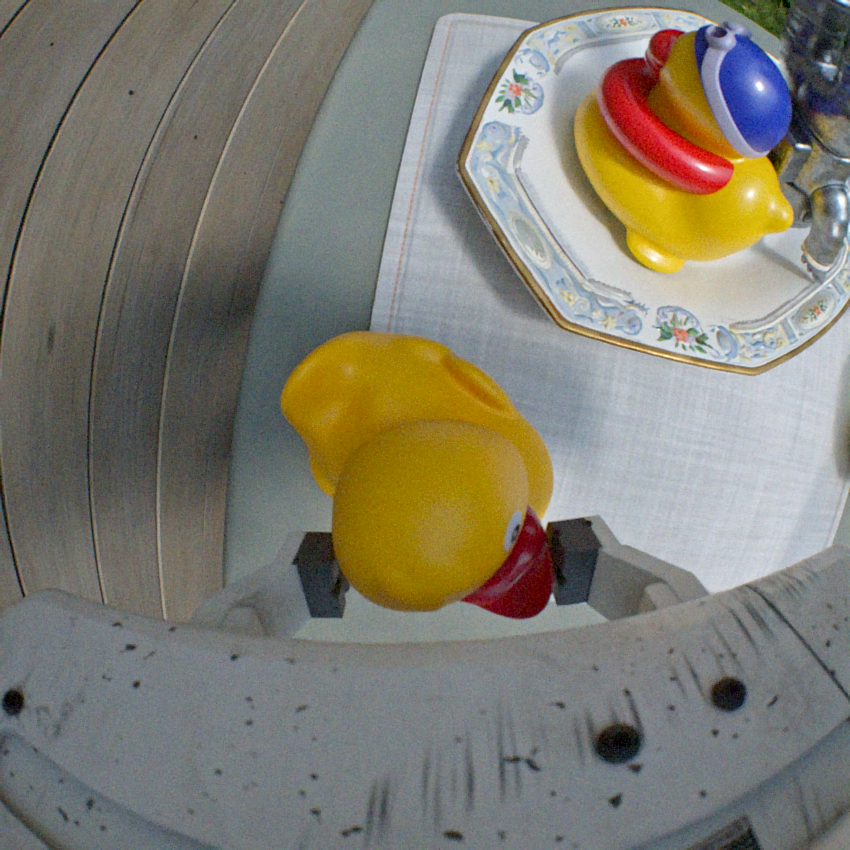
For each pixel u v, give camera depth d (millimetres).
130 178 260
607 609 84
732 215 88
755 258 128
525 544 94
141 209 294
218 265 461
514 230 119
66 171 183
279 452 176
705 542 155
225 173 397
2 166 114
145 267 333
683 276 131
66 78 122
